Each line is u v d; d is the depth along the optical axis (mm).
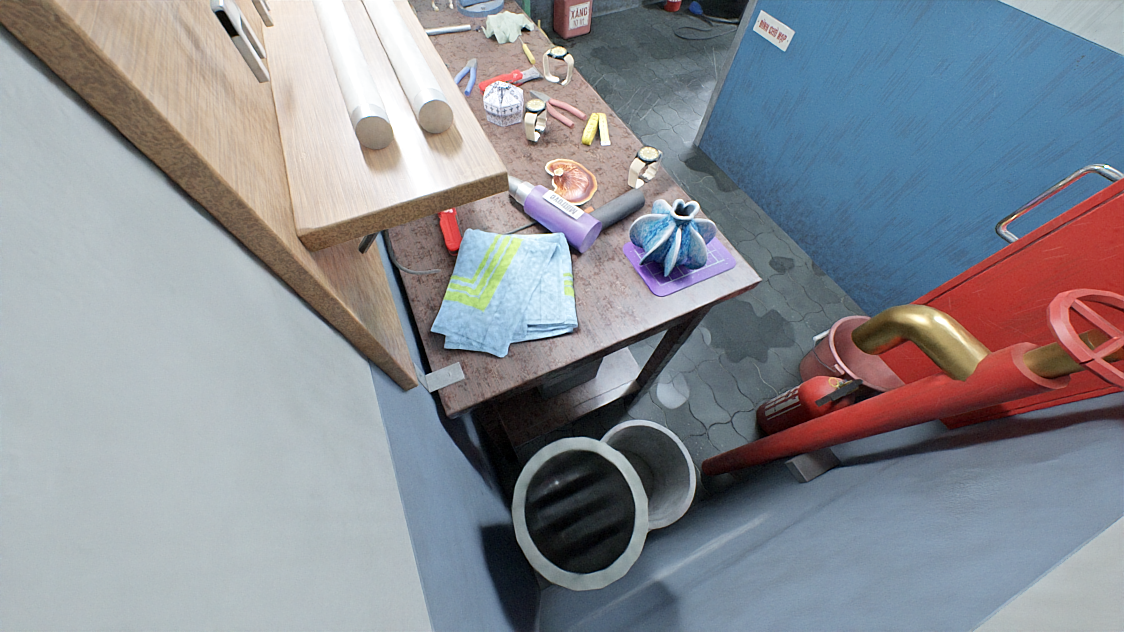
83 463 88
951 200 1221
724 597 469
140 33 148
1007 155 1073
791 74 1538
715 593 494
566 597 897
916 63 1178
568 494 464
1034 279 507
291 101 295
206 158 161
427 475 377
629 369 1263
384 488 259
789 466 844
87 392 95
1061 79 943
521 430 1166
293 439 175
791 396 1201
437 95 258
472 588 377
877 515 479
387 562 220
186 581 101
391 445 304
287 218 226
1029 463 414
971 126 1118
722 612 434
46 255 98
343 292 280
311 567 152
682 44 2707
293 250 216
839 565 405
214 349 147
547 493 464
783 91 1593
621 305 642
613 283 664
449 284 641
